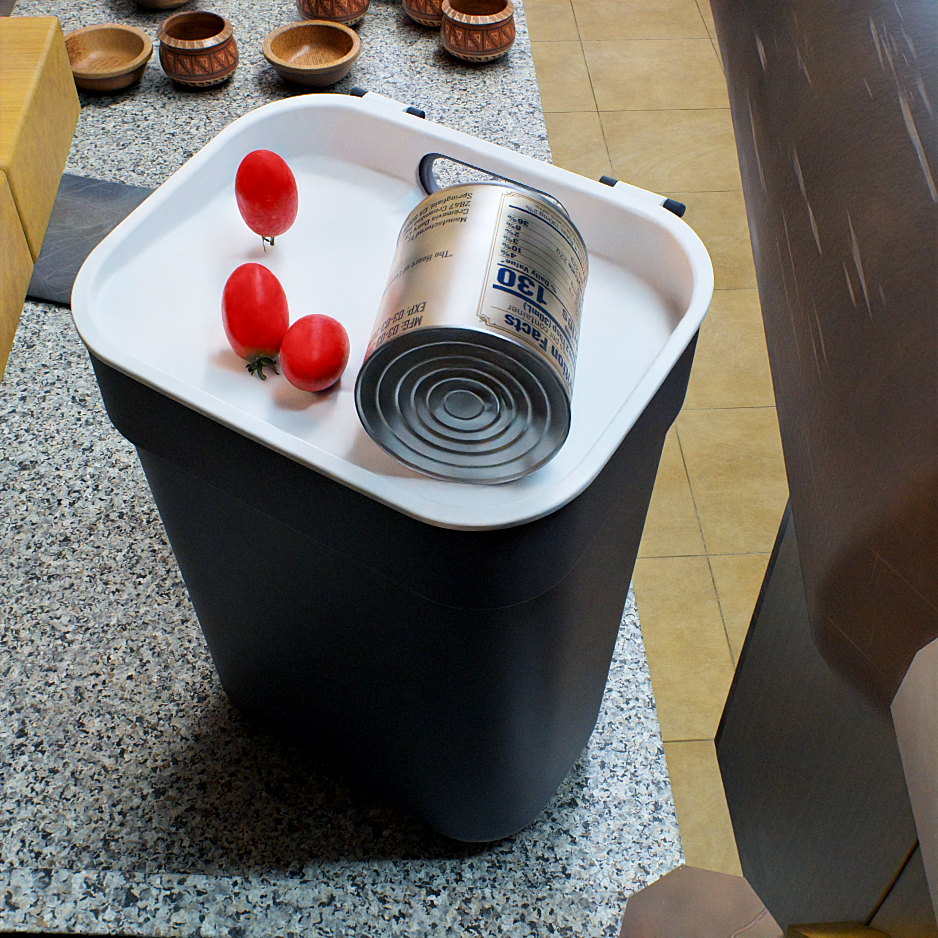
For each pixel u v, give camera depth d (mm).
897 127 85
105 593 855
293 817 743
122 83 1284
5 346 517
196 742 777
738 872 1623
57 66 611
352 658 601
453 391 451
